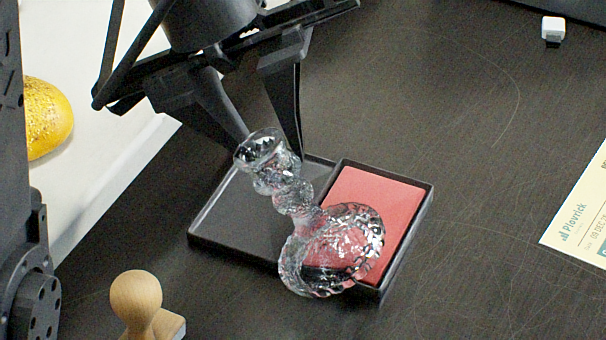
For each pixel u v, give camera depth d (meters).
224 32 0.738
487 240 0.901
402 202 0.907
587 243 0.898
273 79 0.745
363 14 1.090
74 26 0.942
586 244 0.897
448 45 1.060
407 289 0.867
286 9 0.749
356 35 1.069
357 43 1.061
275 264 0.873
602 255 0.890
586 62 1.046
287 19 0.758
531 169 0.954
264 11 0.757
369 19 1.085
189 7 0.730
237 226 0.903
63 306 0.852
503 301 0.860
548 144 0.974
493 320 0.848
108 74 0.767
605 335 0.841
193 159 0.957
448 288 0.868
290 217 0.910
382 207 0.903
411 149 0.968
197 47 0.741
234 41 0.758
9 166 0.550
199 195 0.929
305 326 0.842
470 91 1.018
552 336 0.839
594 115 0.999
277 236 0.897
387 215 0.898
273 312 0.851
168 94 0.761
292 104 0.760
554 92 1.018
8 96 0.533
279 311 0.851
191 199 0.926
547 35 1.059
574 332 0.842
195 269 0.877
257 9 0.756
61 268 0.877
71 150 0.845
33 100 0.829
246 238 0.895
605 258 0.888
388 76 1.030
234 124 0.789
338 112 0.998
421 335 0.838
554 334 0.841
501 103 1.008
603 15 1.062
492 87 1.022
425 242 0.899
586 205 0.925
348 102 1.006
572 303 0.860
